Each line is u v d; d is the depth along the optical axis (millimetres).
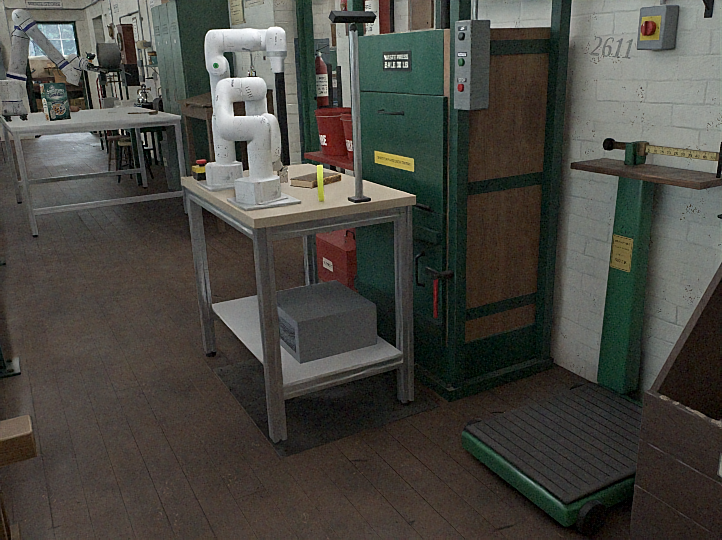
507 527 1898
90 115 5989
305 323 2383
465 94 2181
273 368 2250
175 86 5965
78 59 5836
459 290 2470
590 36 2414
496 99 2393
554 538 1852
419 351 2772
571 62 2512
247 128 2168
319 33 5405
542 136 2544
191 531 1927
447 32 2239
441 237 2439
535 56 2430
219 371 2902
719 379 1818
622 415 2246
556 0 2380
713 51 2024
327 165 5742
